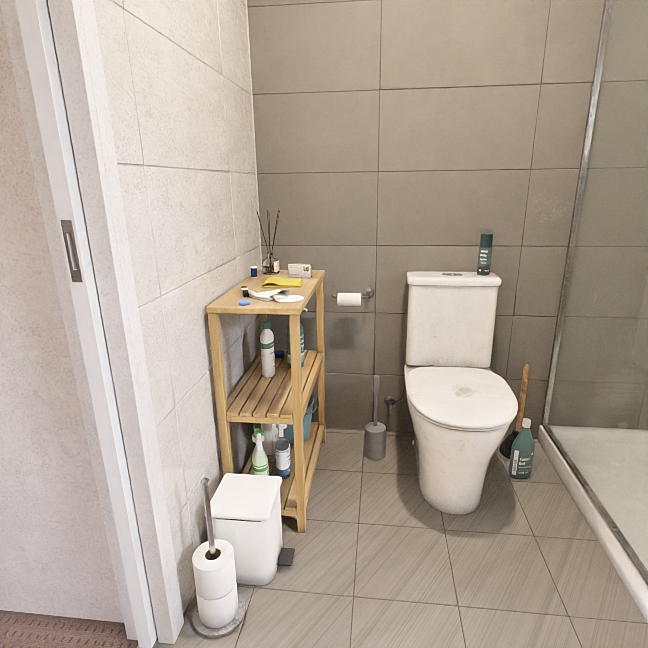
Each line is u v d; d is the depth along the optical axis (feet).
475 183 5.975
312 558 4.817
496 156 5.847
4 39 2.707
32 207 3.011
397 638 3.961
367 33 5.594
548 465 6.338
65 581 4.059
